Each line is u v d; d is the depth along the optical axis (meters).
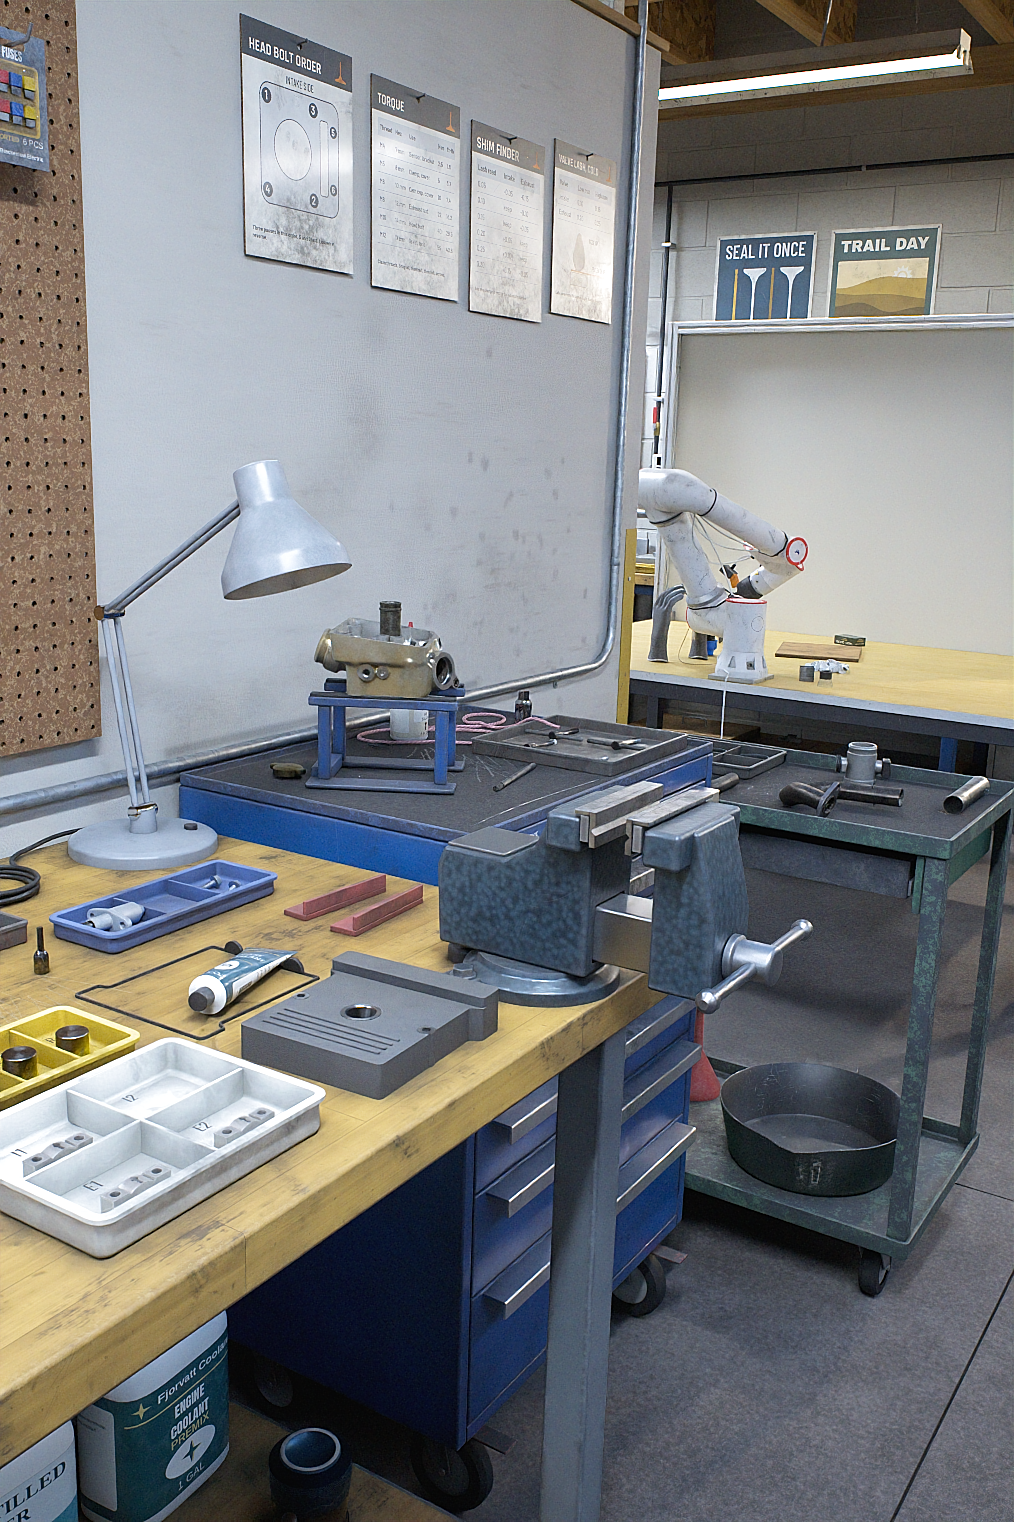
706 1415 2.012
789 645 4.575
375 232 1.952
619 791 1.195
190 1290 0.802
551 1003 1.189
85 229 1.543
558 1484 1.449
